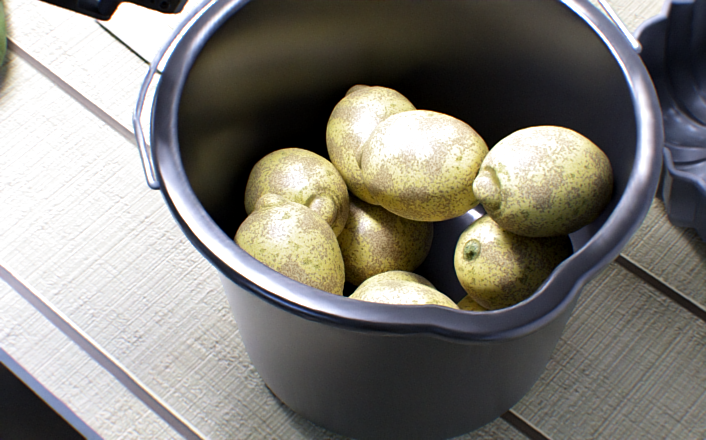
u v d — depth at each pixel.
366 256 1.037
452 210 0.951
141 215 1.139
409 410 0.946
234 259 0.831
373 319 0.807
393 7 1.026
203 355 1.059
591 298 1.094
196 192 0.932
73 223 1.134
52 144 1.184
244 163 1.042
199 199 0.941
